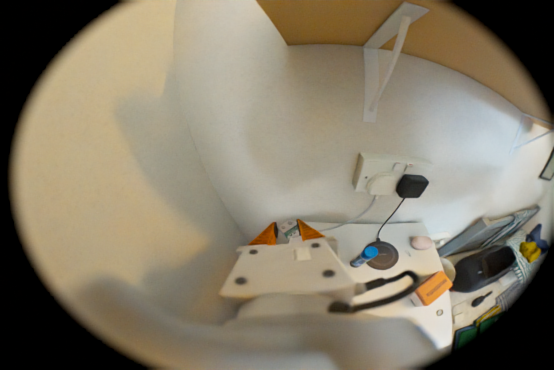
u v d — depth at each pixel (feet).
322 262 0.234
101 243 0.280
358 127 0.686
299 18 0.190
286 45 0.436
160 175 0.695
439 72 0.318
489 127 0.355
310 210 1.216
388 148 0.723
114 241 0.354
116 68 0.209
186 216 0.905
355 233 1.064
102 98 0.239
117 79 0.255
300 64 0.509
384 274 0.675
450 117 0.468
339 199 1.069
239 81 0.609
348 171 0.888
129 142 0.467
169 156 0.748
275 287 0.170
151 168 0.628
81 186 0.240
